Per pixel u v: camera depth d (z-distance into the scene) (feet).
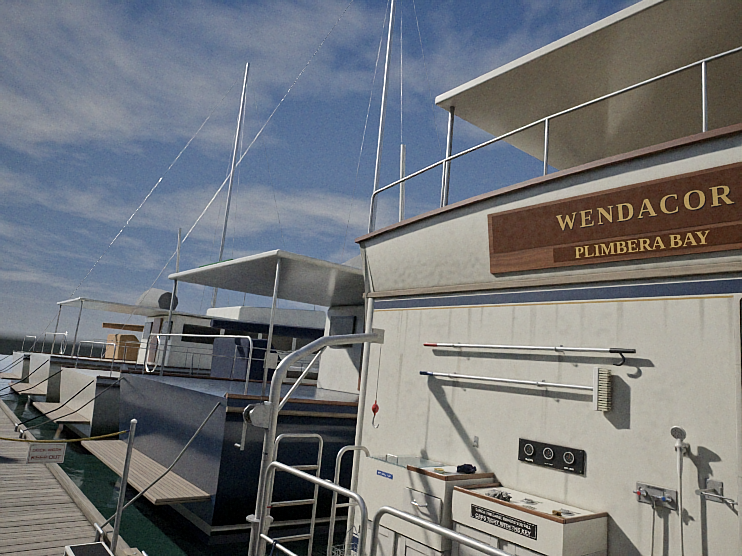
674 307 8.909
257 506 11.098
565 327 10.397
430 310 13.365
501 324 11.596
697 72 14.210
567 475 9.832
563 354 10.328
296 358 11.845
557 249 10.675
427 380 13.016
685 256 8.890
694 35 12.780
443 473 10.683
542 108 16.809
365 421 14.549
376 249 15.200
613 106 16.296
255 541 10.928
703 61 9.021
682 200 8.884
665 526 8.434
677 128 17.256
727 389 8.111
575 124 17.627
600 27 12.908
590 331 9.983
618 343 9.533
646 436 8.890
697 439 8.304
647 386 9.019
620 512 8.996
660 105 15.990
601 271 10.018
